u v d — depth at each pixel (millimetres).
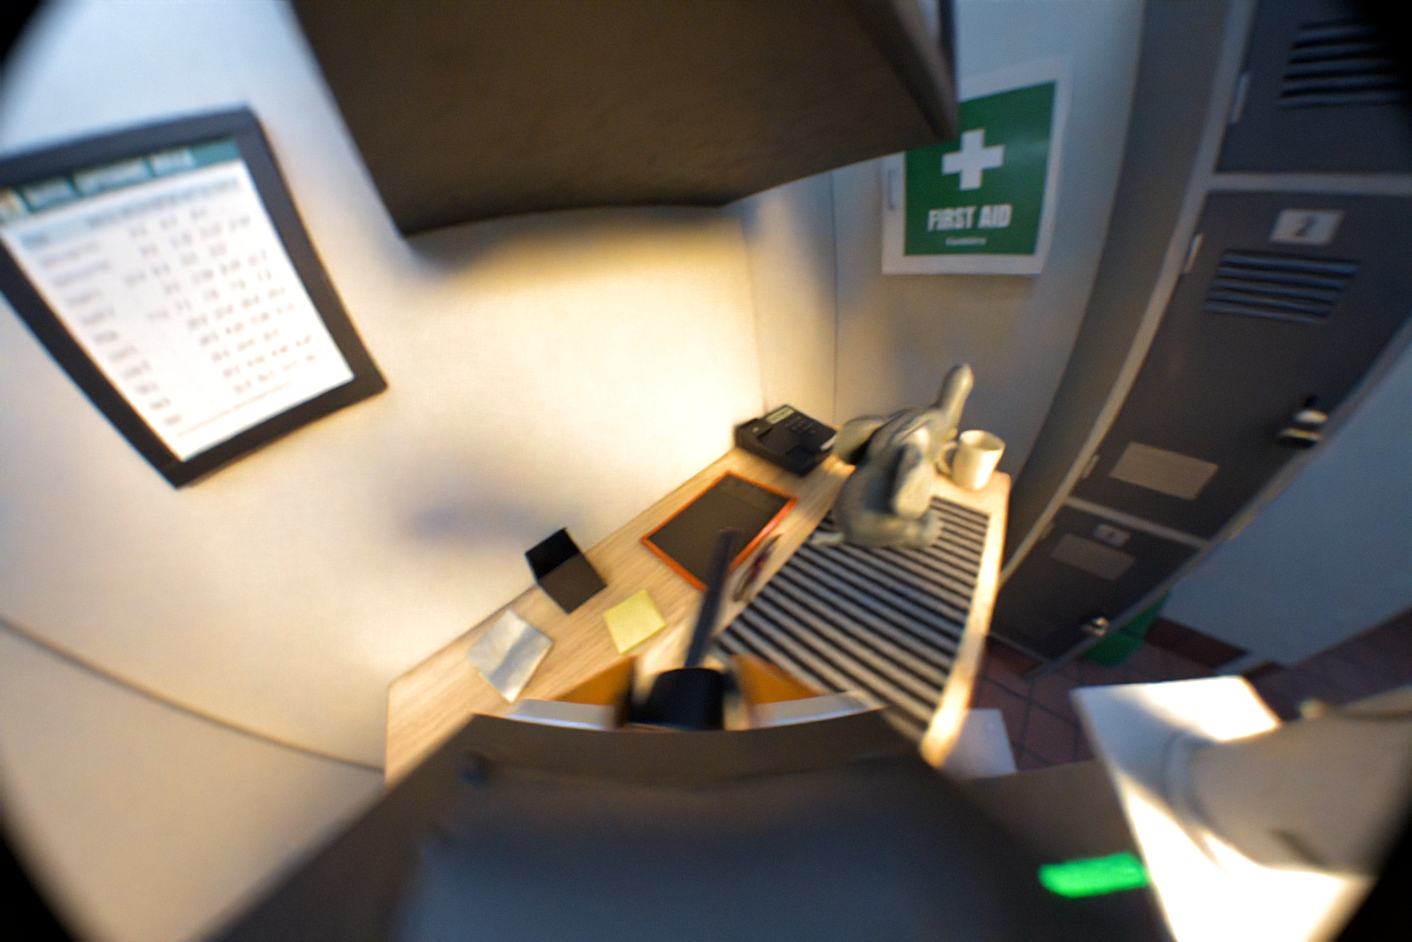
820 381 1016
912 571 379
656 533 535
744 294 632
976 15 294
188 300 113
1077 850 131
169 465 122
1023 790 226
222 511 166
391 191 151
